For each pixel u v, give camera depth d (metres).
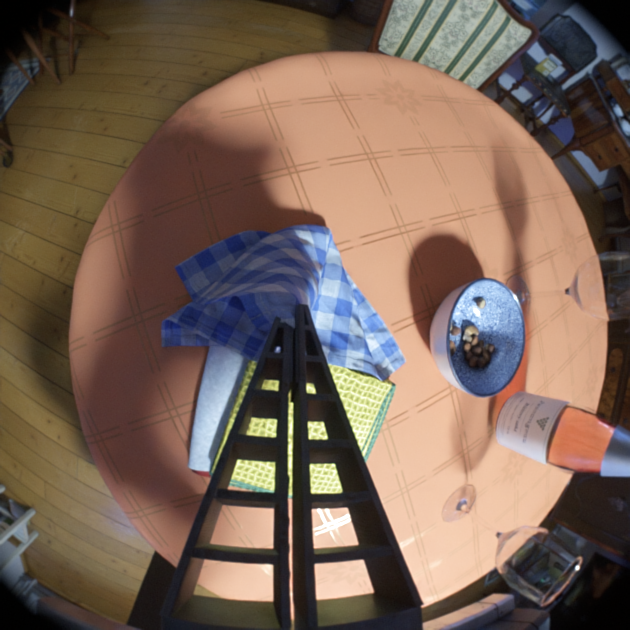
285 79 0.278
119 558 0.813
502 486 0.332
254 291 0.108
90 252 0.229
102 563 0.783
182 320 0.232
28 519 0.688
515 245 0.347
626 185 1.116
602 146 0.884
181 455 0.247
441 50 0.507
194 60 0.982
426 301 0.307
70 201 0.859
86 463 0.834
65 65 0.795
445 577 0.309
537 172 0.378
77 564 0.739
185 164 0.258
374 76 0.308
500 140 0.359
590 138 0.902
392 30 0.495
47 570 0.662
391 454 0.292
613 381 1.128
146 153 0.244
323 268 0.274
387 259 0.299
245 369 0.242
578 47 0.634
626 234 1.307
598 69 0.660
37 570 0.634
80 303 0.225
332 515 0.276
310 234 0.246
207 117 0.258
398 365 0.294
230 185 0.268
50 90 0.786
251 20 1.049
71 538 0.758
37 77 0.743
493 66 0.496
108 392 0.233
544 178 0.383
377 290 0.295
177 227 0.255
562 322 0.370
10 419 0.742
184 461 0.247
